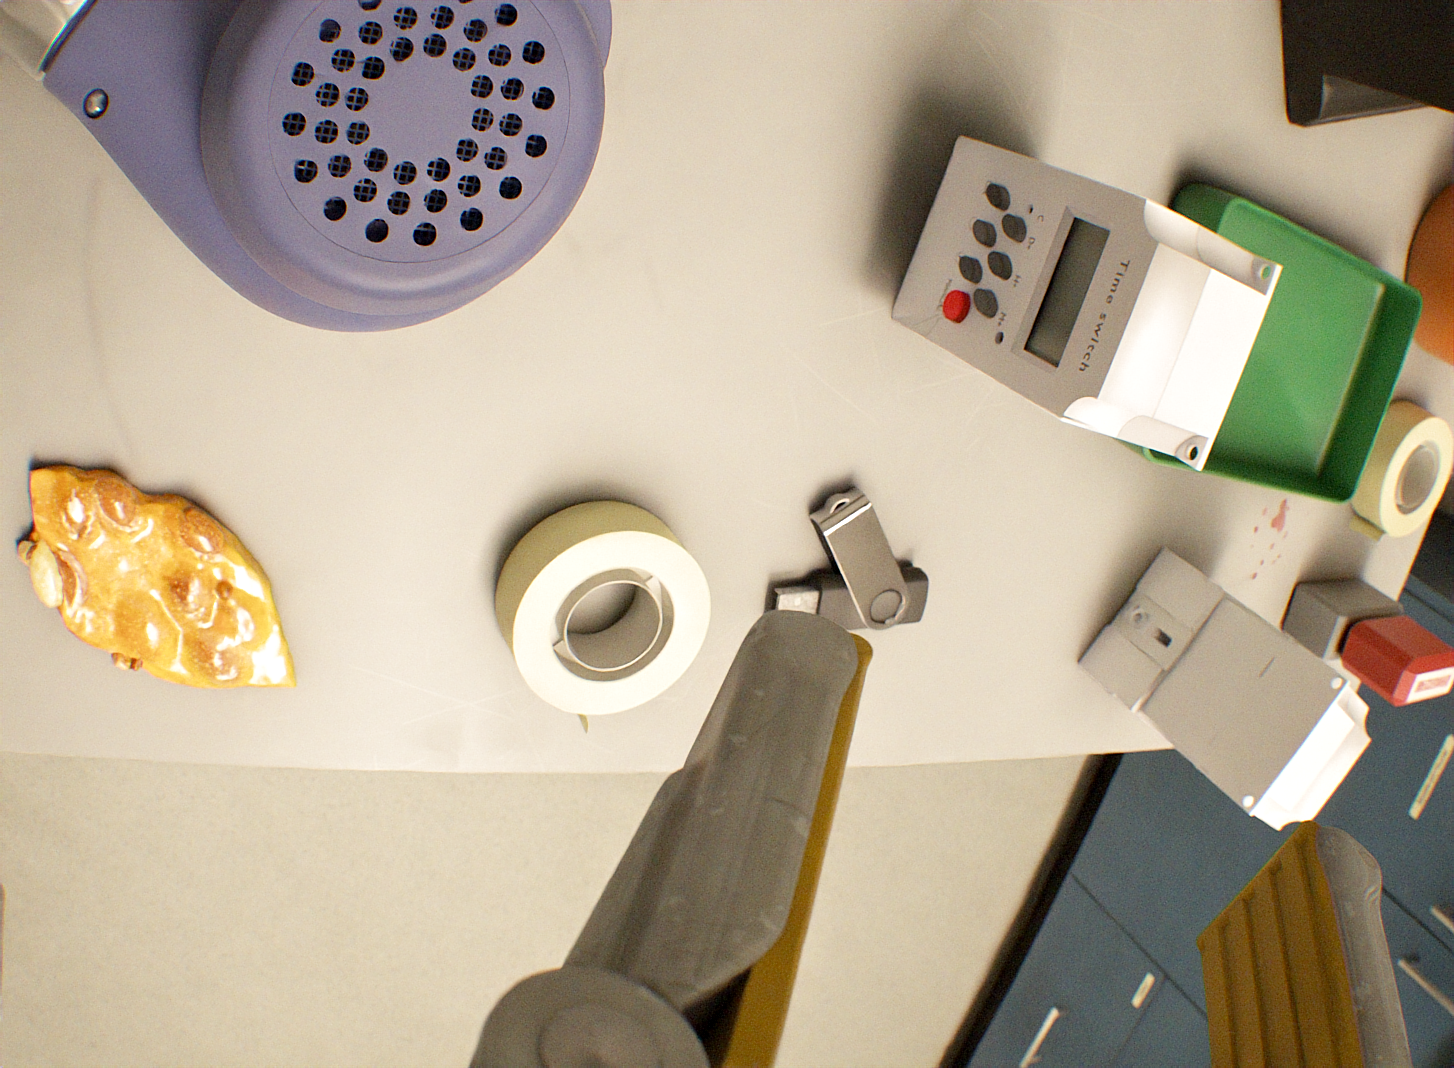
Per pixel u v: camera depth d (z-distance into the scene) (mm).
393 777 1407
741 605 365
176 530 274
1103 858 1822
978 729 432
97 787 1241
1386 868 1355
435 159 187
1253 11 348
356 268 183
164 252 252
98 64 184
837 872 1800
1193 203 357
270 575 298
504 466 314
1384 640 444
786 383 338
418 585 318
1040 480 393
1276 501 452
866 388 350
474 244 190
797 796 108
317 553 302
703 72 289
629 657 335
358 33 171
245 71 166
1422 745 1332
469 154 200
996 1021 1995
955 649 409
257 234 179
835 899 1827
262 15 165
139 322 257
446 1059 1651
